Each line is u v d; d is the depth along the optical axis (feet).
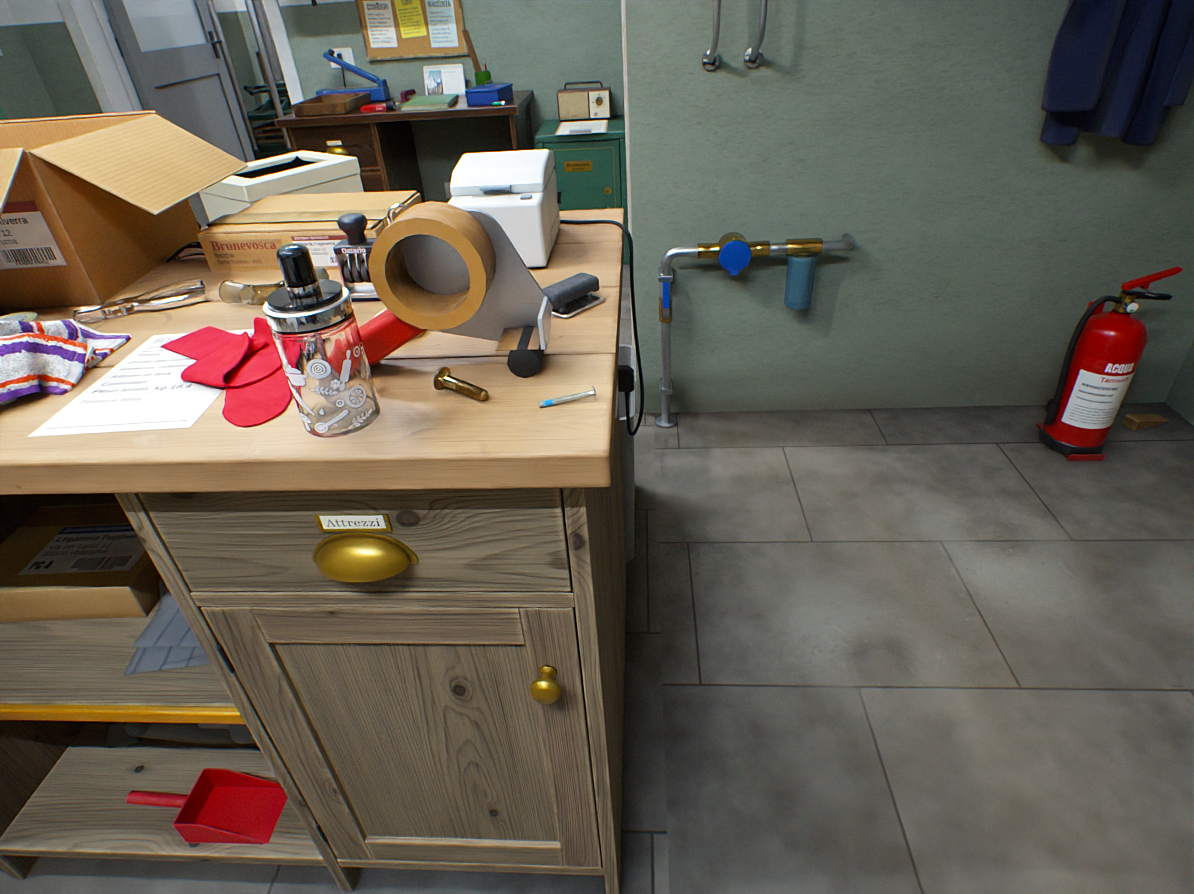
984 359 6.531
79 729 3.915
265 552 2.120
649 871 3.414
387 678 2.482
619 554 4.043
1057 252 5.932
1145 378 6.546
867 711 4.080
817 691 4.214
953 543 5.220
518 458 1.758
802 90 5.349
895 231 5.911
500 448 1.782
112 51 11.245
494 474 1.791
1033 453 6.109
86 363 2.308
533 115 11.034
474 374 2.140
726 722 4.074
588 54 10.508
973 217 5.809
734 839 3.517
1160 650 4.314
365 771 2.841
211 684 2.742
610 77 10.667
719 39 5.190
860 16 5.057
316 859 3.252
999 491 5.699
